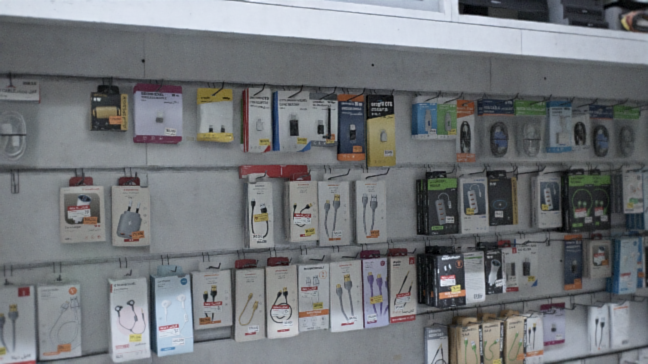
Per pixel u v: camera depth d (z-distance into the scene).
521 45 1.534
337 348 1.647
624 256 1.985
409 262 1.666
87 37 1.414
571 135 1.929
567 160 1.983
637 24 1.744
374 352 1.691
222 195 1.532
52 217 1.377
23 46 1.361
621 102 2.093
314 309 1.564
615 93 2.073
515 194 1.815
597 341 1.979
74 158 1.398
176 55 1.494
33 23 1.366
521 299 1.905
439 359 1.739
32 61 1.368
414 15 1.411
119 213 1.399
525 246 1.890
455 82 1.816
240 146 1.545
